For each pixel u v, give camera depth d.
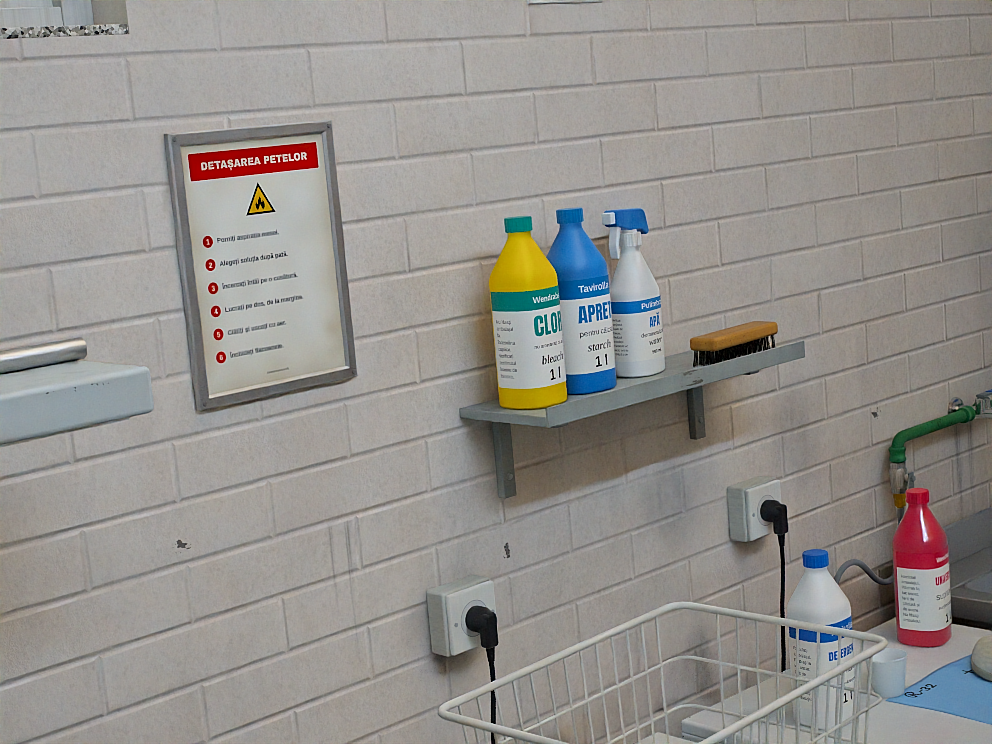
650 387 2.281
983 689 2.502
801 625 2.142
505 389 2.220
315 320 2.088
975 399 3.103
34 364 1.566
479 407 2.261
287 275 2.054
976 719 2.388
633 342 2.374
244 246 2.008
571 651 2.121
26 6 1.903
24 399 1.434
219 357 1.992
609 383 2.302
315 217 2.080
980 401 3.093
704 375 2.360
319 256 2.087
